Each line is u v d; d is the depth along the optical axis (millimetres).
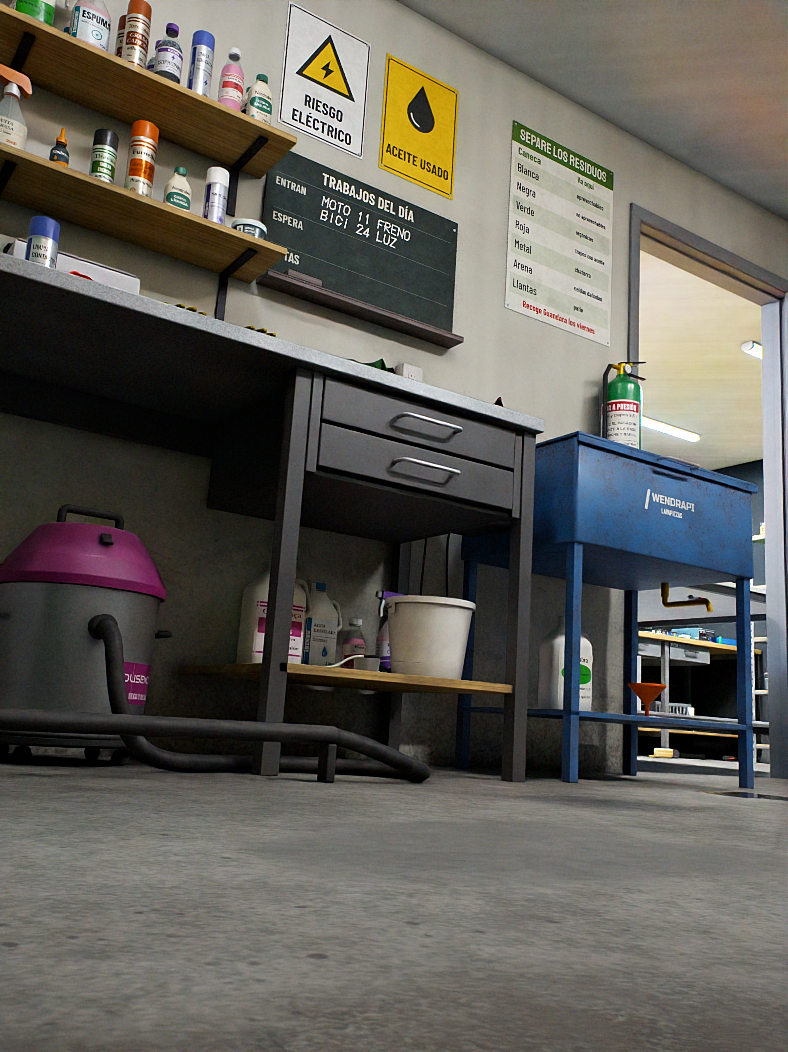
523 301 3212
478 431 2254
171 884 634
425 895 651
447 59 3166
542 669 2656
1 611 1831
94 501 2294
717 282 4057
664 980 465
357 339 2802
